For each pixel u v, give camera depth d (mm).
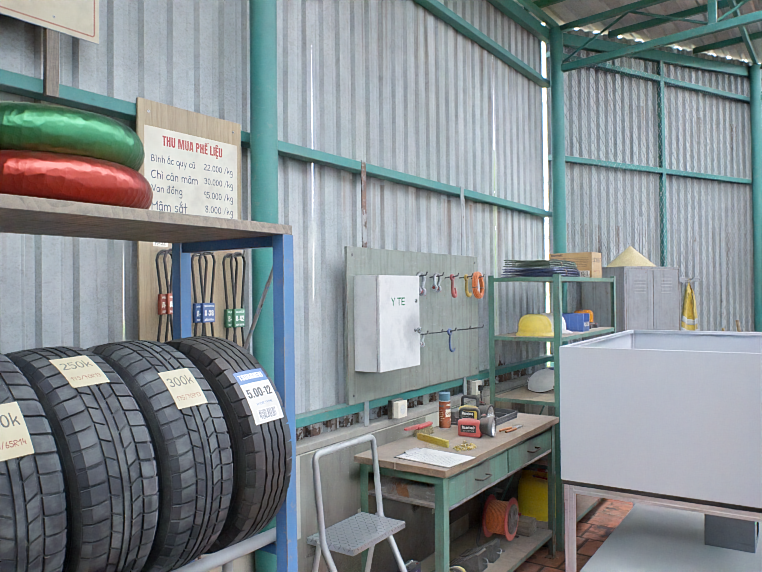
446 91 4175
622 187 5897
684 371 2831
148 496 1305
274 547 1733
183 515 1380
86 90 2062
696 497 2803
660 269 5415
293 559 1718
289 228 1728
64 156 1236
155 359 1489
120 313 2234
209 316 2339
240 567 2560
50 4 1935
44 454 1145
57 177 1212
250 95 2600
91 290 2146
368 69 3453
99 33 2198
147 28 2336
